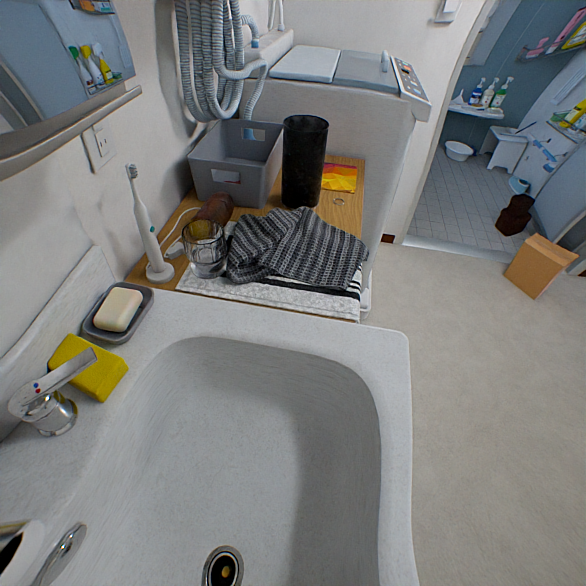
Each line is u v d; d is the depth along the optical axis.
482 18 1.211
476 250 2.024
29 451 0.395
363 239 1.289
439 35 1.246
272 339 0.531
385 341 0.536
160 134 0.703
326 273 0.683
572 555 1.052
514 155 2.697
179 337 0.528
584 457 1.220
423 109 0.914
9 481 0.378
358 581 0.376
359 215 0.840
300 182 0.781
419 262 1.929
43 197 0.419
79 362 0.393
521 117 2.782
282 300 0.634
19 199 0.385
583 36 2.436
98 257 0.538
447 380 1.418
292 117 0.754
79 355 0.399
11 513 0.361
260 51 0.909
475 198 2.463
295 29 1.318
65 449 0.397
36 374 0.428
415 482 1.128
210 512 0.487
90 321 0.523
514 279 1.830
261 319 0.556
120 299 0.529
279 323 0.552
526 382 1.408
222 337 0.533
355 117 0.973
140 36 0.558
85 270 0.510
